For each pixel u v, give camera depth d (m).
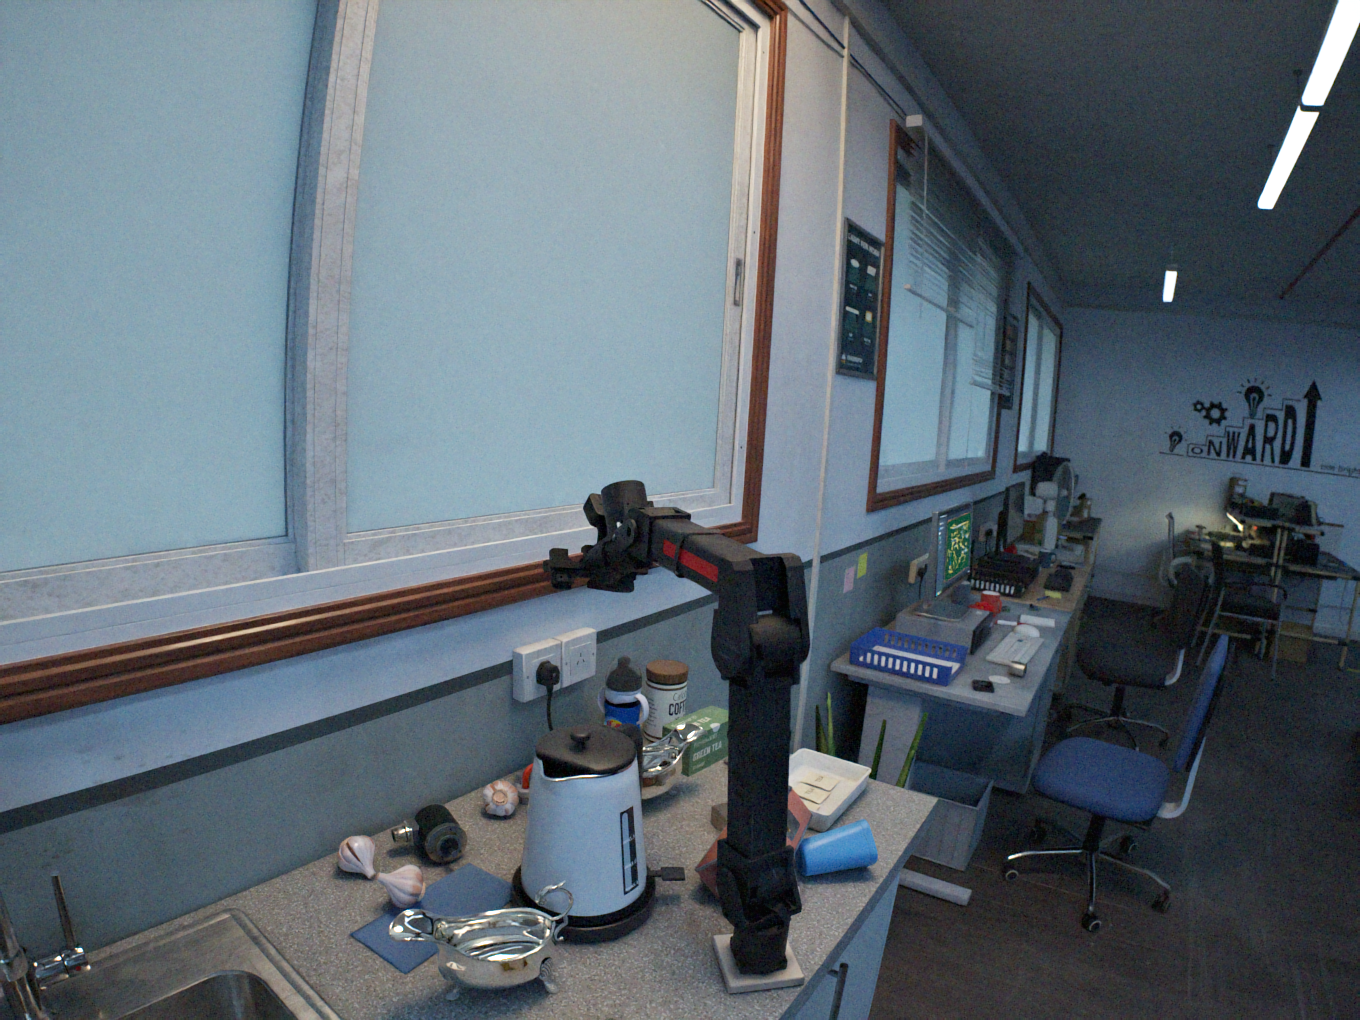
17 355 0.571
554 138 1.089
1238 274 4.712
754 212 1.569
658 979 0.721
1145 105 2.425
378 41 0.806
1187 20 1.771
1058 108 2.626
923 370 2.928
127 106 0.608
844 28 1.830
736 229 1.545
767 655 0.705
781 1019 0.676
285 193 0.785
